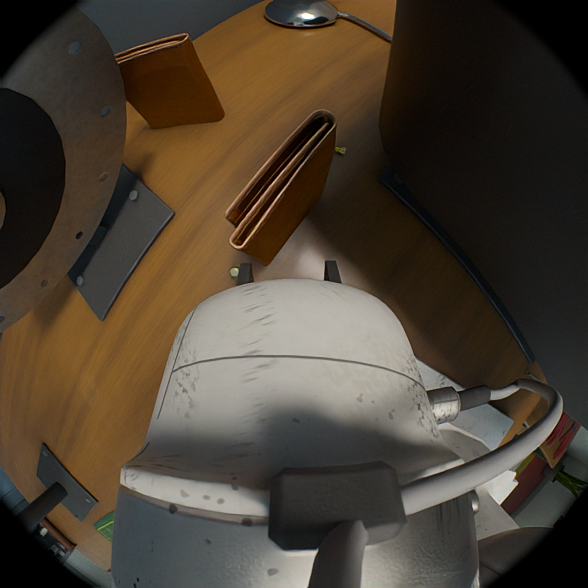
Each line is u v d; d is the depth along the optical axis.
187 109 0.185
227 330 0.054
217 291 0.215
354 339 0.052
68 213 0.143
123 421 0.221
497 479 0.126
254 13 0.206
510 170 0.052
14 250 0.106
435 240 0.210
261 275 0.214
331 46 0.206
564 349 0.081
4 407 0.231
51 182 0.109
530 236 0.064
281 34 0.207
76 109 0.089
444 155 0.076
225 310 0.060
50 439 0.227
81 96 0.084
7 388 0.228
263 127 0.211
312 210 0.212
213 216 0.214
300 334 0.051
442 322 0.212
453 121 0.058
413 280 0.212
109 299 0.212
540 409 0.507
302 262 0.213
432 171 0.092
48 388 0.224
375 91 0.207
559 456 0.508
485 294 0.207
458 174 0.078
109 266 0.211
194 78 0.143
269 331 0.052
